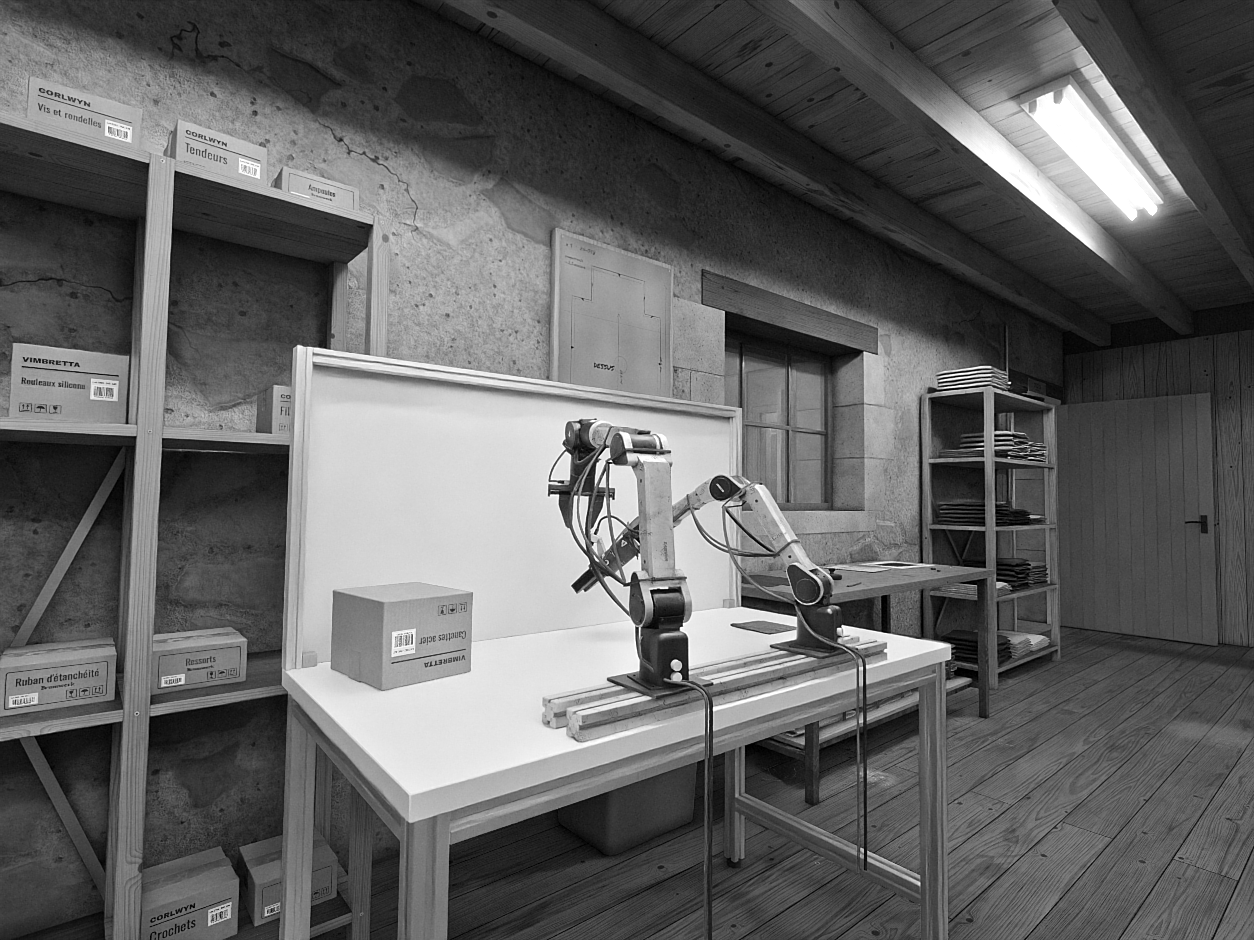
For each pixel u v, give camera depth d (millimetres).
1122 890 1971
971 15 2283
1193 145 2852
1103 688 4128
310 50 2027
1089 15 2010
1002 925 1801
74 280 1650
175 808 1753
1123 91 2378
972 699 3865
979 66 2548
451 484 1566
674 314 3011
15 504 1568
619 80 2352
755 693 1177
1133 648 5276
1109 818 2421
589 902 1881
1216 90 2677
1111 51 2169
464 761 870
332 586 1393
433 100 2284
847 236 3989
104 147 1366
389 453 1476
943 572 3390
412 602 1220
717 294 3198
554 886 1957
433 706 1096
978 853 2169
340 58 2085
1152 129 2617
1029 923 1811
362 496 1437
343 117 2086
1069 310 5427
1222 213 3362
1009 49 2450
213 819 1808
